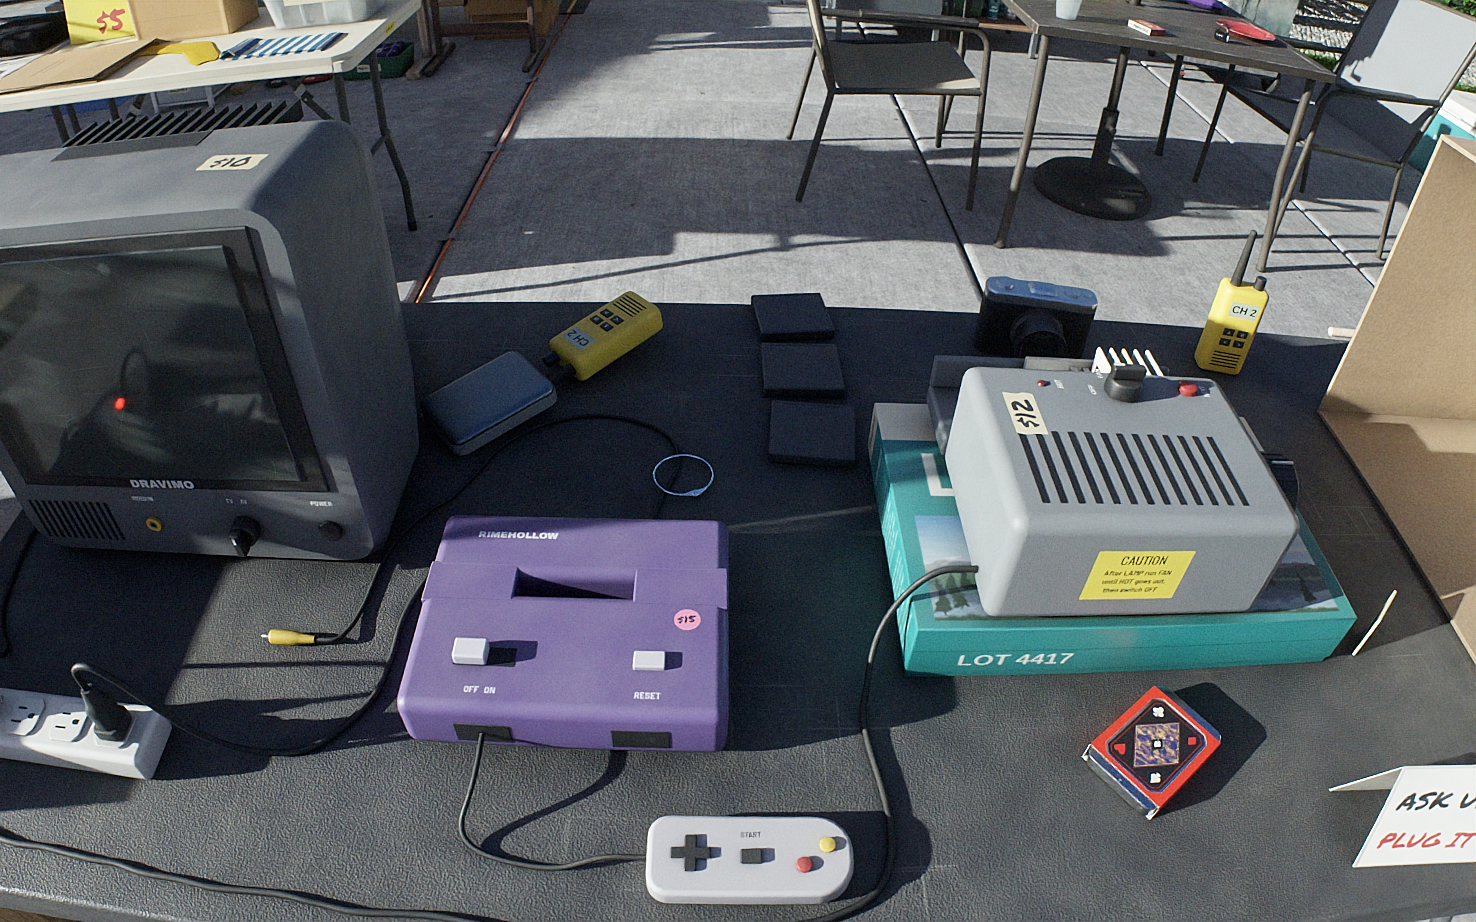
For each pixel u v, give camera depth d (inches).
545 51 164.61
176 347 23.36
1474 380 36.31
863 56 115.62
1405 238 31.53
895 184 120.83
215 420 25.19
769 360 38.33
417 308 41.92
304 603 28.76
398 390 30.21
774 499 32.98
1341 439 36.34
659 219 110.89
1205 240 114.49
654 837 22.62
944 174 124.27
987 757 25.30
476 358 38.97
